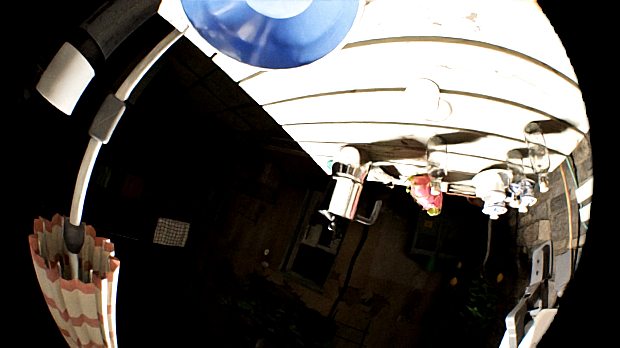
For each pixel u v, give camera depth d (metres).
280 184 3.739
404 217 2.334
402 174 0.417
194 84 1.515
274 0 0.117
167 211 4.183
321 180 1.810
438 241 1.626
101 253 0.240
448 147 0.236
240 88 1.423
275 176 3.558
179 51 1.013
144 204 3.523
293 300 2.545
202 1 0.097
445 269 1.653
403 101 0.201
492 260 0.730
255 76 0.266
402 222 2.319
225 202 4.370
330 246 9.912
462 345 0.426
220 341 2.581
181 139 4.336
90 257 0.221
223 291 3.206
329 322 1.823
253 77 0.270
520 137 0.100
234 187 3.591
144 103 2.496
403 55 0.138
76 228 0.143
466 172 0.268
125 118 2.702
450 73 0.122
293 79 0.249
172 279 4.288
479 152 0.194
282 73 0.242
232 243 3.697
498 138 0.140
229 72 0.268
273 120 1.835
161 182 3.956
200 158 4.830
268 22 0.145
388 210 2.508
